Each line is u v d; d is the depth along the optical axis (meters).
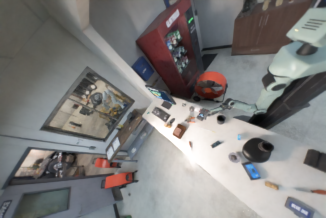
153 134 2.654
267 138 0.655
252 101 1.636
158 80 2.197
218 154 0.791
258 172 0.602
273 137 0.638
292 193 0.478
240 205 1.144
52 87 1.160
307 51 0.327
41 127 1.246
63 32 1.027
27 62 0.932
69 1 0.443
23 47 0.872
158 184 1.903
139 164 2.431
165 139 2.344
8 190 1.134
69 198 1.539
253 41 1.802
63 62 1.138
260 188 0.562
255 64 1.908
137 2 1.391
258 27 1.575
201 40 2.890
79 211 1.464
